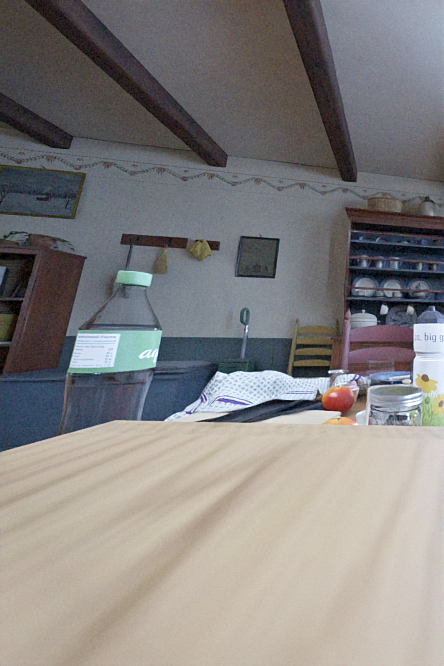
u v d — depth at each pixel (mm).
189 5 1428
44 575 57
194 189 2570
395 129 2293
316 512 78
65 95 2004
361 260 2557
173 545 65
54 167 2378
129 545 65
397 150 2563
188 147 2573
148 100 1870
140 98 1855
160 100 1903
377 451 117
